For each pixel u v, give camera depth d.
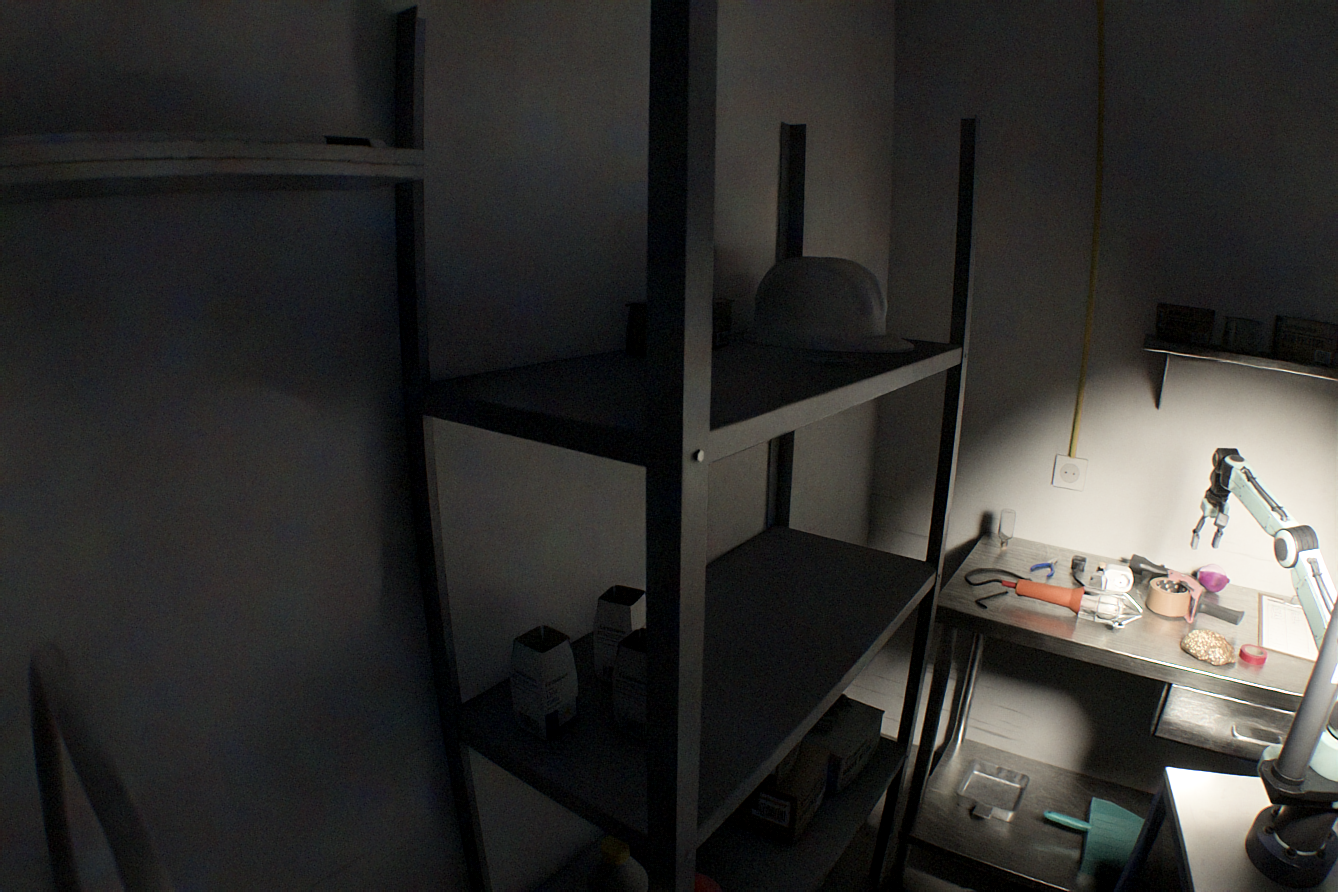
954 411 1.278
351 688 0.766
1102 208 1.533
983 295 1.760
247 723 0.660
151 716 0.570
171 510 0.573
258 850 0.677
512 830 1.032
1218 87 1.294
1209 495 1.227
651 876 0.696
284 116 0.591
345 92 0.636
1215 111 1.314
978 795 1.756
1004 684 1.931
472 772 0.945
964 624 1.436
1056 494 1.750
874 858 1.584
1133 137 1.446
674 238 0.516
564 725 0.853
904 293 1.887
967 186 1.172
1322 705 0.755
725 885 1.108
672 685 0.613
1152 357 1.538
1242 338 1.290
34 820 0.467
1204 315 1.345
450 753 0.887
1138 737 1.710
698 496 0.581
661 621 0.604
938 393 1.890
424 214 0.747
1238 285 1.378
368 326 0.718
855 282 1.090
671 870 0.674
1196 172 1.378
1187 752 1.629
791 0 1.281
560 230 0.918
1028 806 1.698
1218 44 1.264
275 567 0.671
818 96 1.429
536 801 1.069
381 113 0.675
